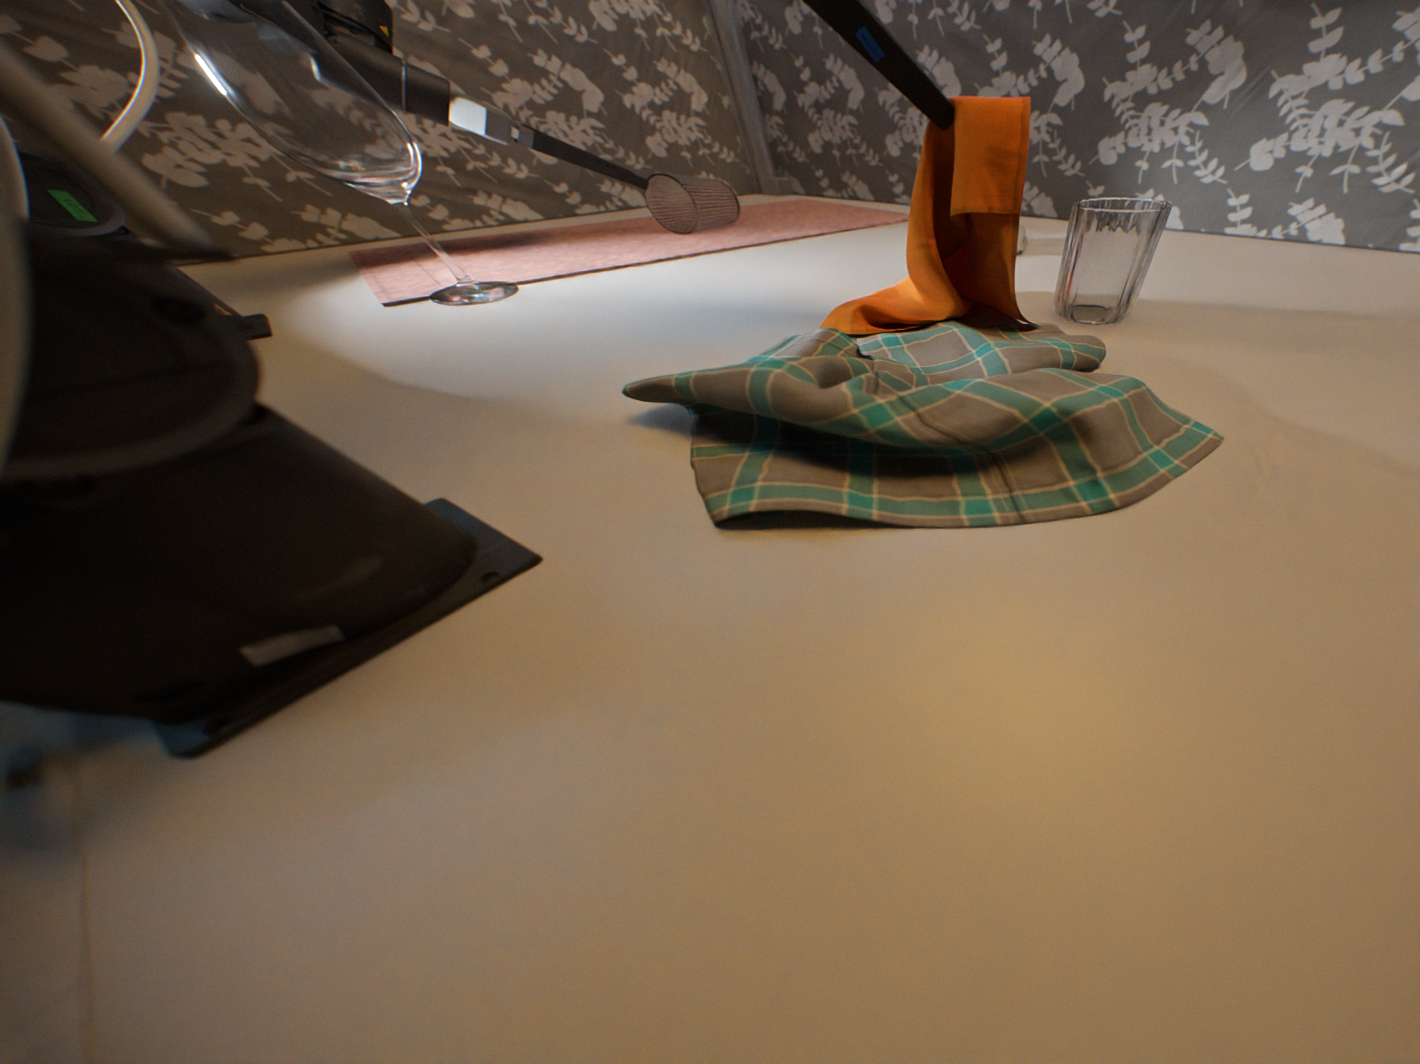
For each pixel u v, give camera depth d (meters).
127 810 0.118
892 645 0.153
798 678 0.144
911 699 0.139
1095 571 0.177
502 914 0.102
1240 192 0.605
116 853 0.111
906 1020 0.090
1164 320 0.388
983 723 0.133
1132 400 0.233
